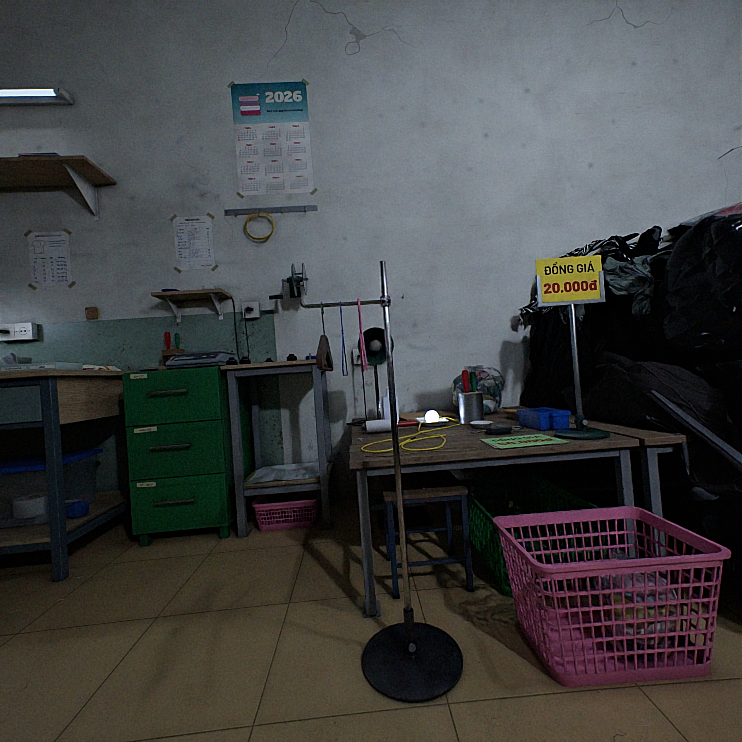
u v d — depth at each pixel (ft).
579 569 2.522
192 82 6.907
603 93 7.192
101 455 6.799
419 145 7.055
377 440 4.442
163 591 4.250
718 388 3.665
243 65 6.943
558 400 5.799
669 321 4.121
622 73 7.208
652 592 2.769
